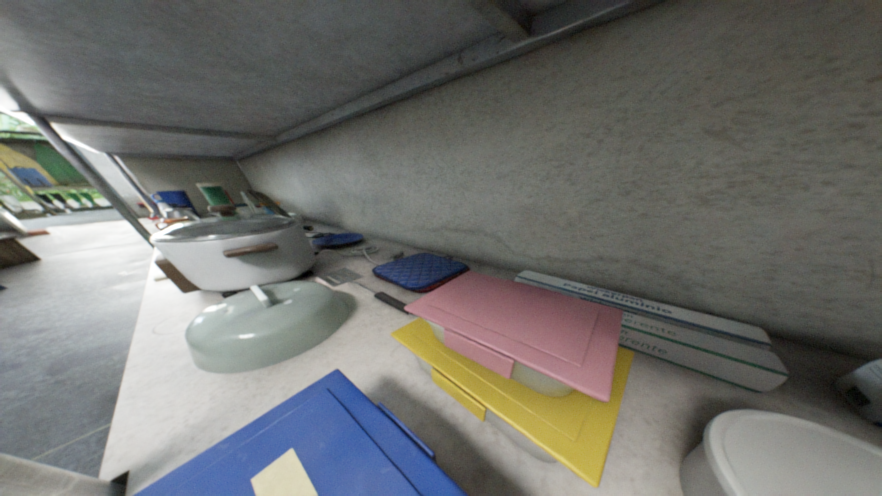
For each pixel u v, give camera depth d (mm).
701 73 247
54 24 283
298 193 1246
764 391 227
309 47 346
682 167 289
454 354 212
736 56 229
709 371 248
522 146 399
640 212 338
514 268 540
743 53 226
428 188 595
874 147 208
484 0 237
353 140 701
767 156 246
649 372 259
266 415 166
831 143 220
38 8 257
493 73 373
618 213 356
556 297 217
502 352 152
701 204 294
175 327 364
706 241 308
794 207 250
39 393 545
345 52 362
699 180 286
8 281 1213
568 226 414
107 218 3533
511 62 351
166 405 236
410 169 603
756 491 119
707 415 212
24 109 582
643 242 354
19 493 129
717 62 238
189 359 297
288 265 480
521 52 331
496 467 178
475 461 182
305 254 521
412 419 215
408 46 350
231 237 394
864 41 190
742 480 123
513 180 439
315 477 130
